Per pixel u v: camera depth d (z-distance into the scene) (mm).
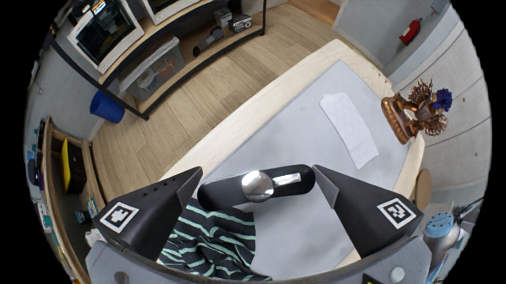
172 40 841
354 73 289
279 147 240
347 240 193
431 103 137
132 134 1070
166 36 864
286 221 208
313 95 267
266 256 190
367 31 1114
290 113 256
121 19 498
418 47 426
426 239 92
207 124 1098
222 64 1258
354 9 1011
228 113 1123
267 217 210
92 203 637
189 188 89
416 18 424
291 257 189
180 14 649
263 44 1338
